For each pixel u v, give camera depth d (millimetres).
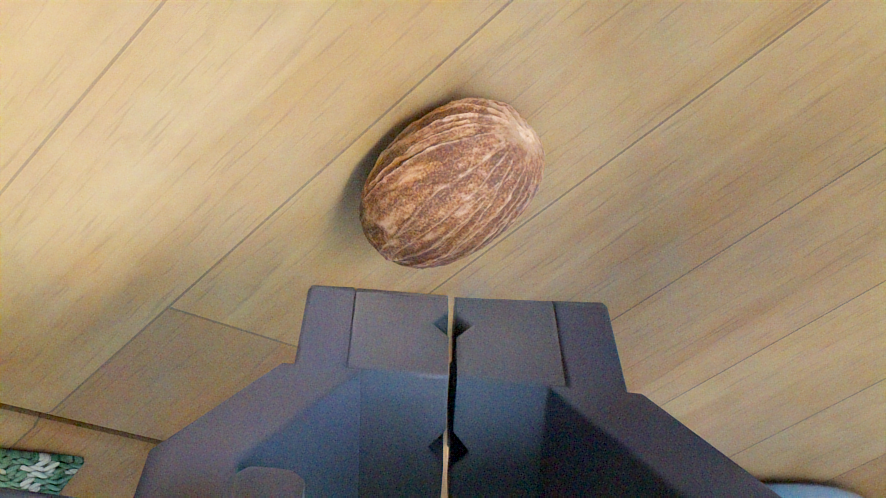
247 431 99
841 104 168
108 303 187
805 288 208
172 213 170
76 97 149
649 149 171
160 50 145
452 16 146
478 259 189
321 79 152
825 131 173
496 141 146
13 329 189
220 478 94
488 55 152
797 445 262
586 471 98
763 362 229
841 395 244
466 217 149
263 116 156
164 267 181
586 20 149
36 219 168
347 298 118
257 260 182
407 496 113
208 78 149
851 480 282
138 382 207
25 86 147
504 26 148
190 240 176
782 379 235
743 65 159
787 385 238
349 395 107
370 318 114
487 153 145
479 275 193
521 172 146
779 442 260
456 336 115
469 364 106
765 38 155
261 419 101
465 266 190
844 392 243
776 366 231
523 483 108
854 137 175
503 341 108
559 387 101
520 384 103
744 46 156
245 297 190
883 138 176
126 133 156
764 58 159
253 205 171
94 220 169
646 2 148
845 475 279
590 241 188
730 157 175
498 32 149
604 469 96
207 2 139
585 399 99
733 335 219
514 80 156
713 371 229
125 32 142
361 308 116
